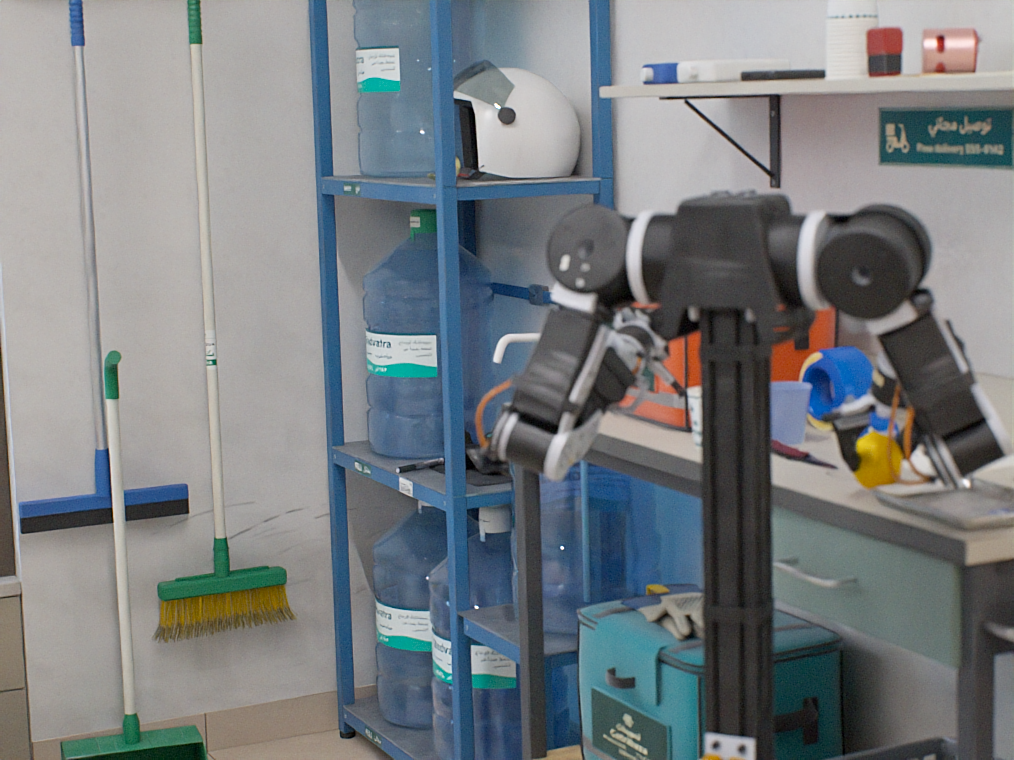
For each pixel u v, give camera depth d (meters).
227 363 4.018
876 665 3.005
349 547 4.188
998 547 2.128
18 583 3.874
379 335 3.876
